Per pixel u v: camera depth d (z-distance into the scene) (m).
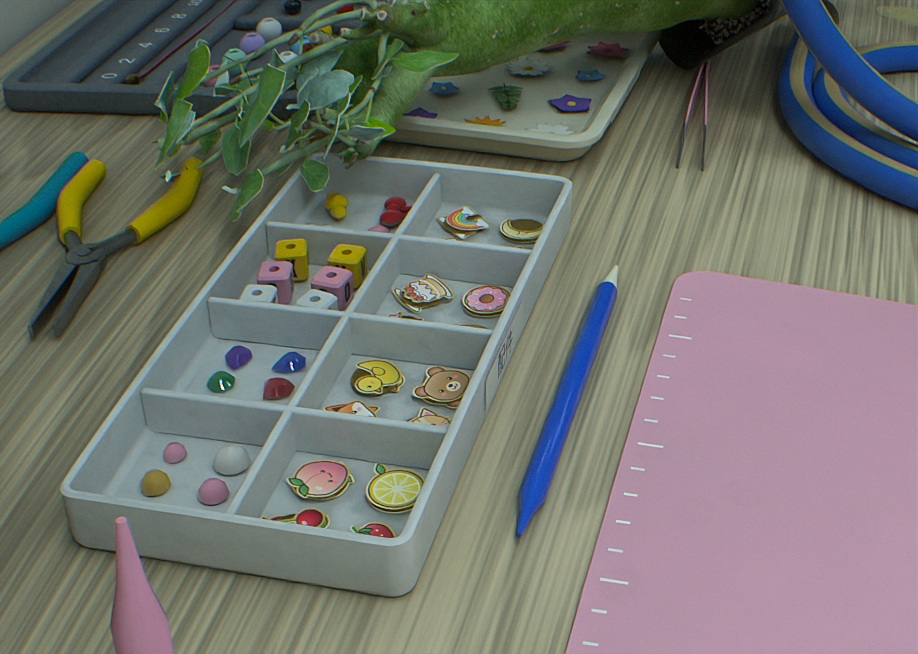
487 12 0.515
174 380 0.414
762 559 0.396
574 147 0.540
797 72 0.613
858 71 0.544
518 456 0.417
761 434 0.436
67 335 0.436
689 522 0.403
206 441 0.400
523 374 0.446
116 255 0.474
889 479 0.429
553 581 0.381
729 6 0.585
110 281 0.461
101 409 0.410
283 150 0.472
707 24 0.636
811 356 0.471
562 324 0.469
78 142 0.536
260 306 0.427
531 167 0.549
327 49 0.488
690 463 0.422
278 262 0.451
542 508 0.401
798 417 0.445
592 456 0.421
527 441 0.422
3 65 0.593
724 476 0.419
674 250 0.513
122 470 0.385
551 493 0.406
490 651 0.360
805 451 0.433
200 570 0.366
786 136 0.597
